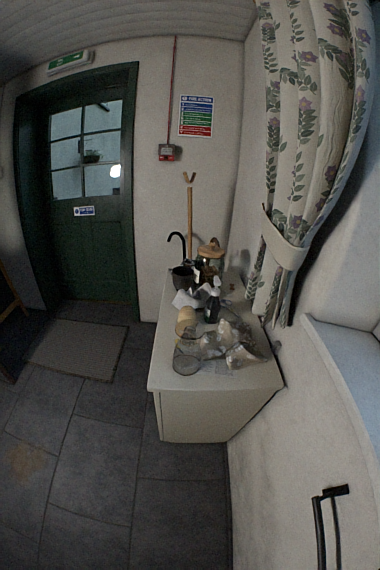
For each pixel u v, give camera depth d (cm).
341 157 21.6
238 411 54.9
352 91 12.1
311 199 26.9
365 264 28.2
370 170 19.9
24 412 81.1
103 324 162.8
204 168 105.4
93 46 51.4
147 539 33.4
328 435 23.7
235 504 48.1
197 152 100.1
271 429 46.1
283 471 32.0
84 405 97.8
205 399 48.9
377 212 22.8
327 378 29.8
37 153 110.5
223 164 103.4
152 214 122.0
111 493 54.2
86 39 42.1
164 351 54.1
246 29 37.7
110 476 62.8
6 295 133.8
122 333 155.8
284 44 14.9
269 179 42.7
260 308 54.5
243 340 54.1
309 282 41.1
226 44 54.3
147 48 57.8
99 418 92.3
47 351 127.9
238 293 82.4
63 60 50.6
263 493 34.8
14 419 74.2
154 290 153.6
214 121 88.5
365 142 17.8
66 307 178.7
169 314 68.5
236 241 109.9
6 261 140.7
